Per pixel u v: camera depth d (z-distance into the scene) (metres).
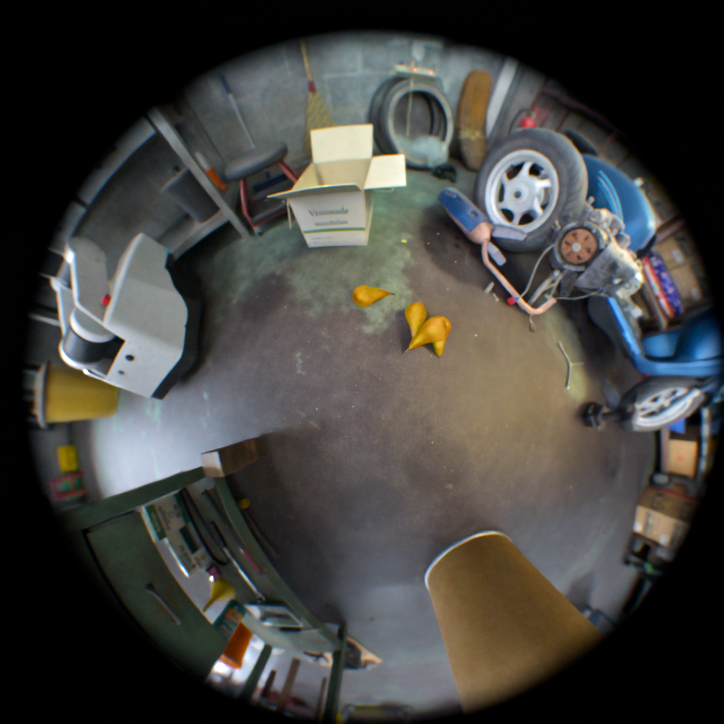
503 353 0.509
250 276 0.578
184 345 0.428
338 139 0.322
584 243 0.232
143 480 0.461
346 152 0.368
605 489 0.399
